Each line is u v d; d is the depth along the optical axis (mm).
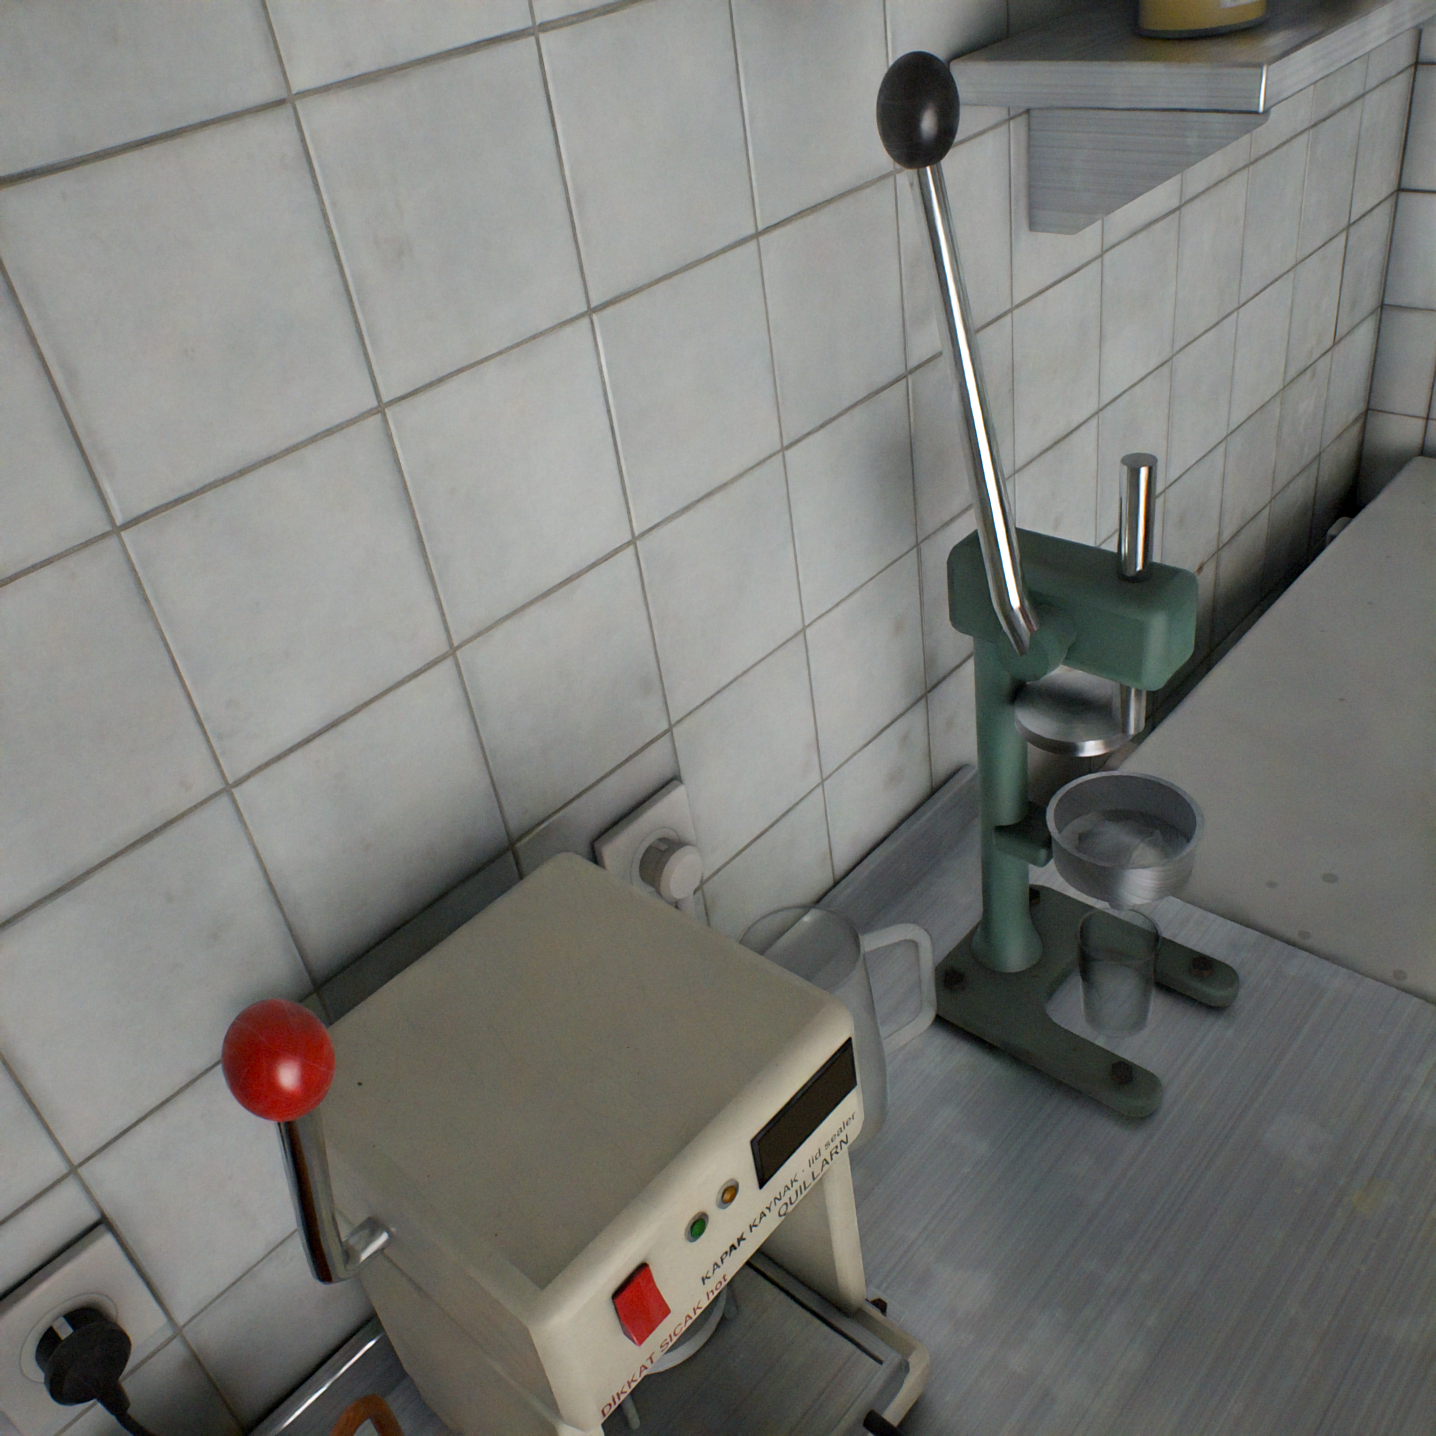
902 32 907
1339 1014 1053
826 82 866
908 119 698
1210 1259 901
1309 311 1607
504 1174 626
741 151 828
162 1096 715
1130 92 866
